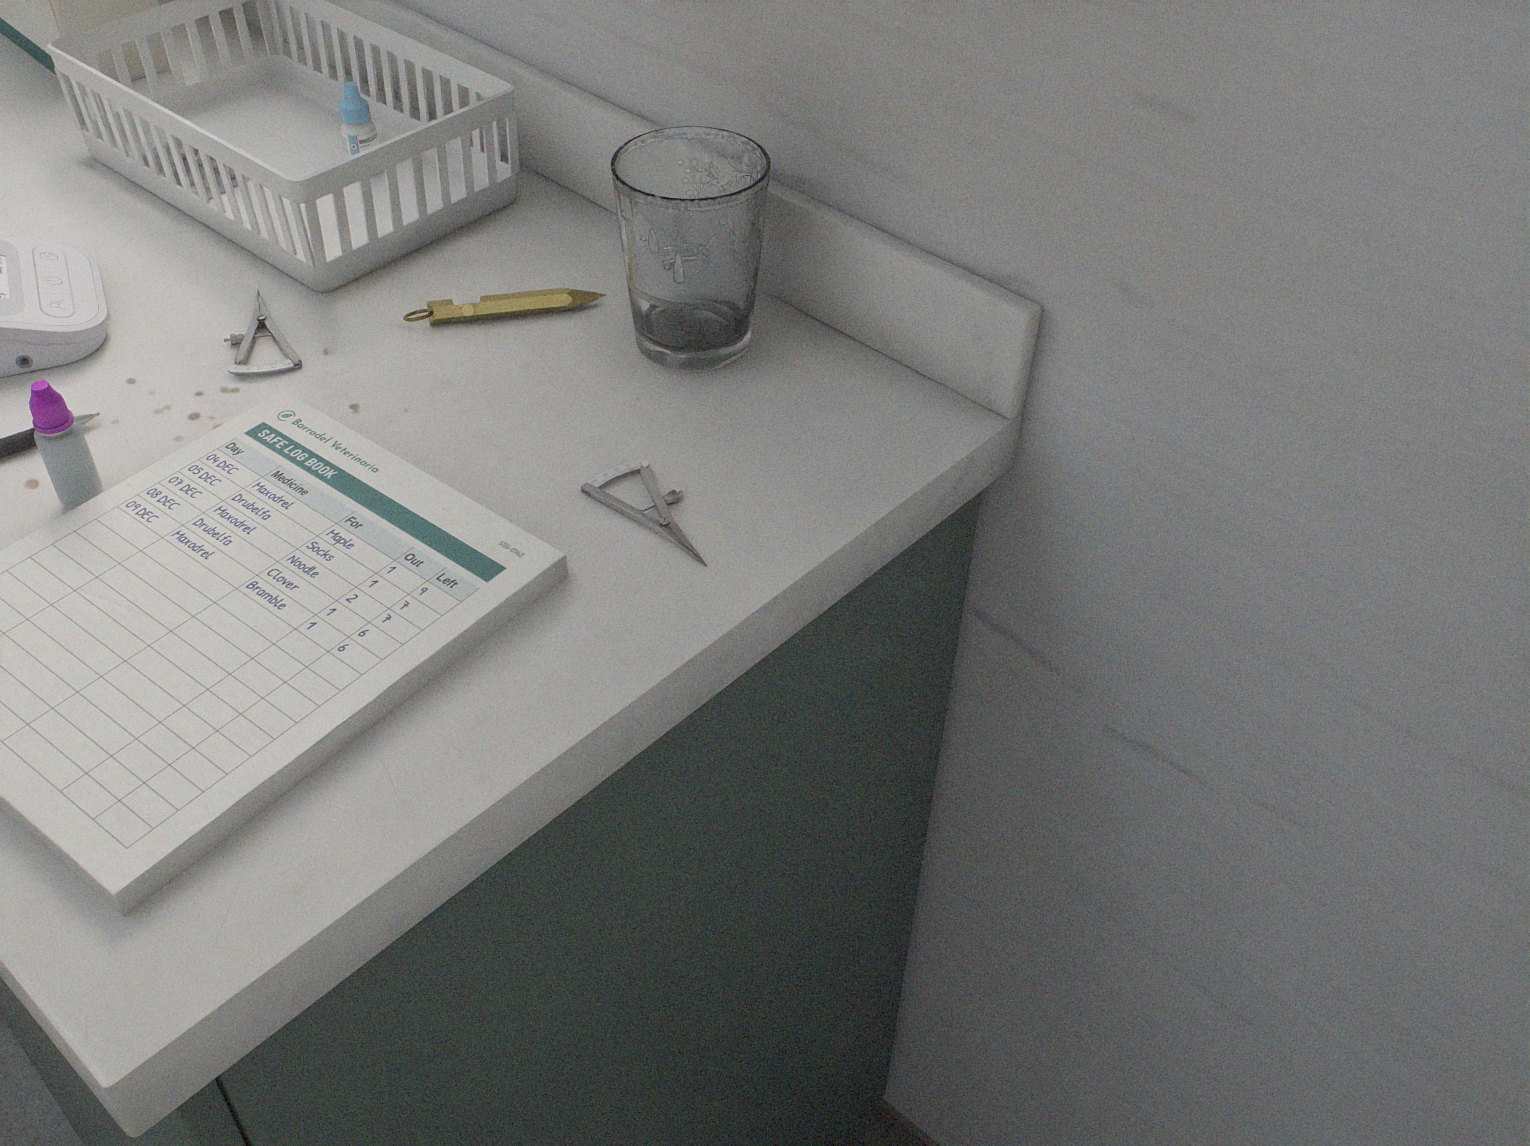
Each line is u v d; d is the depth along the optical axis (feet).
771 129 2.801
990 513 2.914
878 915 3.592
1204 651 2.702
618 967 2.653
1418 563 2.296
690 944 2.840
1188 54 2.136
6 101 3.513
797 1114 3.888
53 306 2.743
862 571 2.521
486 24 3.249
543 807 2.122
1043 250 2.497
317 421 2.559
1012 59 2.348
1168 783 2.949
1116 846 3.164
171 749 2.020
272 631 2.188
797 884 3.101
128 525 2.352
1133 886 3.192
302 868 1.939
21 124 3.430
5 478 2.502
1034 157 2.414
